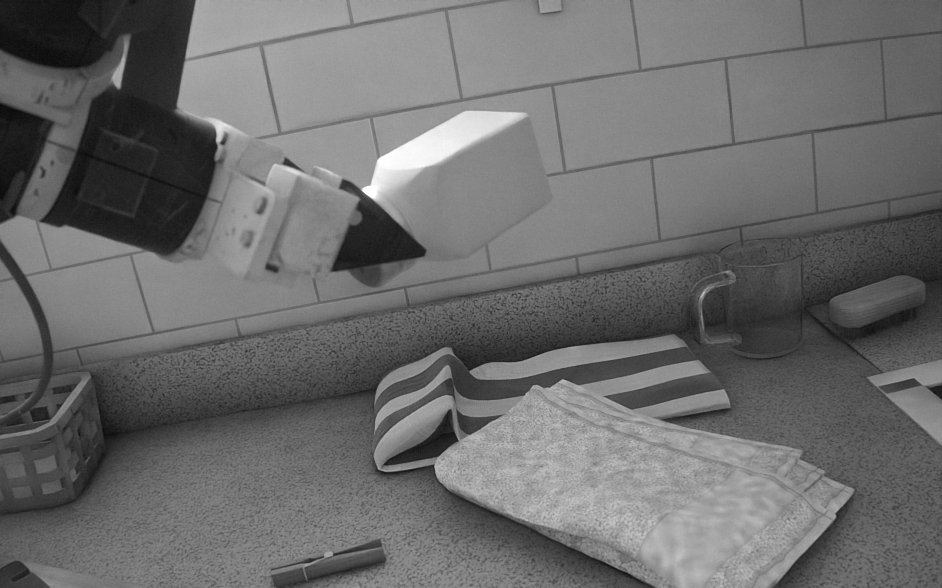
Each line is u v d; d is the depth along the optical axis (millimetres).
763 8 721
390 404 708
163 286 770
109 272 762
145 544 616
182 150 305
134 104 299
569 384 664
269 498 653
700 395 664
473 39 717
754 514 483
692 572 453
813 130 760
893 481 529
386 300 788
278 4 698
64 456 676
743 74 740
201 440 765
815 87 747
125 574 582
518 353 803
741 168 767
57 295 766
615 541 483
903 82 749
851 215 789
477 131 391
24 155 273
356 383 803
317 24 705
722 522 478
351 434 730
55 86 250
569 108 741
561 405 634
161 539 620
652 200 772
